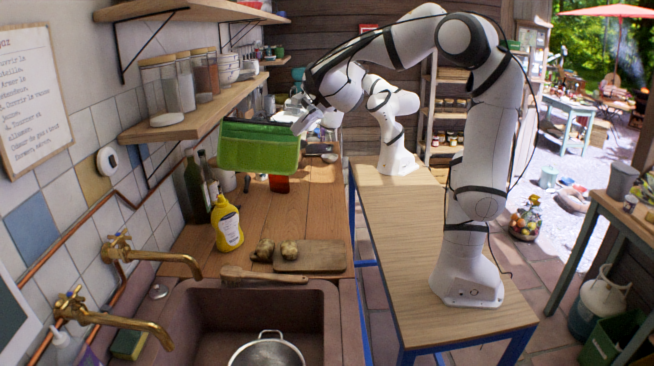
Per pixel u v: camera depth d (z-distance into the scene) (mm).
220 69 1176
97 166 646
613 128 4922
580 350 1384
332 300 811
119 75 737
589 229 1349
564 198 2720
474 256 755
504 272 872
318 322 914
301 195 1333
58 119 509
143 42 842
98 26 625
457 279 776
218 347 885
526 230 2292
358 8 2612
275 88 2934
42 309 450
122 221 757
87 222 616
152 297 803
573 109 3596
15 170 404
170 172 1018
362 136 3153
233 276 835
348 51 747
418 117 3055
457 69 2845
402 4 2589
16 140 405
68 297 467
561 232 2403
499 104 582
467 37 534
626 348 987
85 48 590
